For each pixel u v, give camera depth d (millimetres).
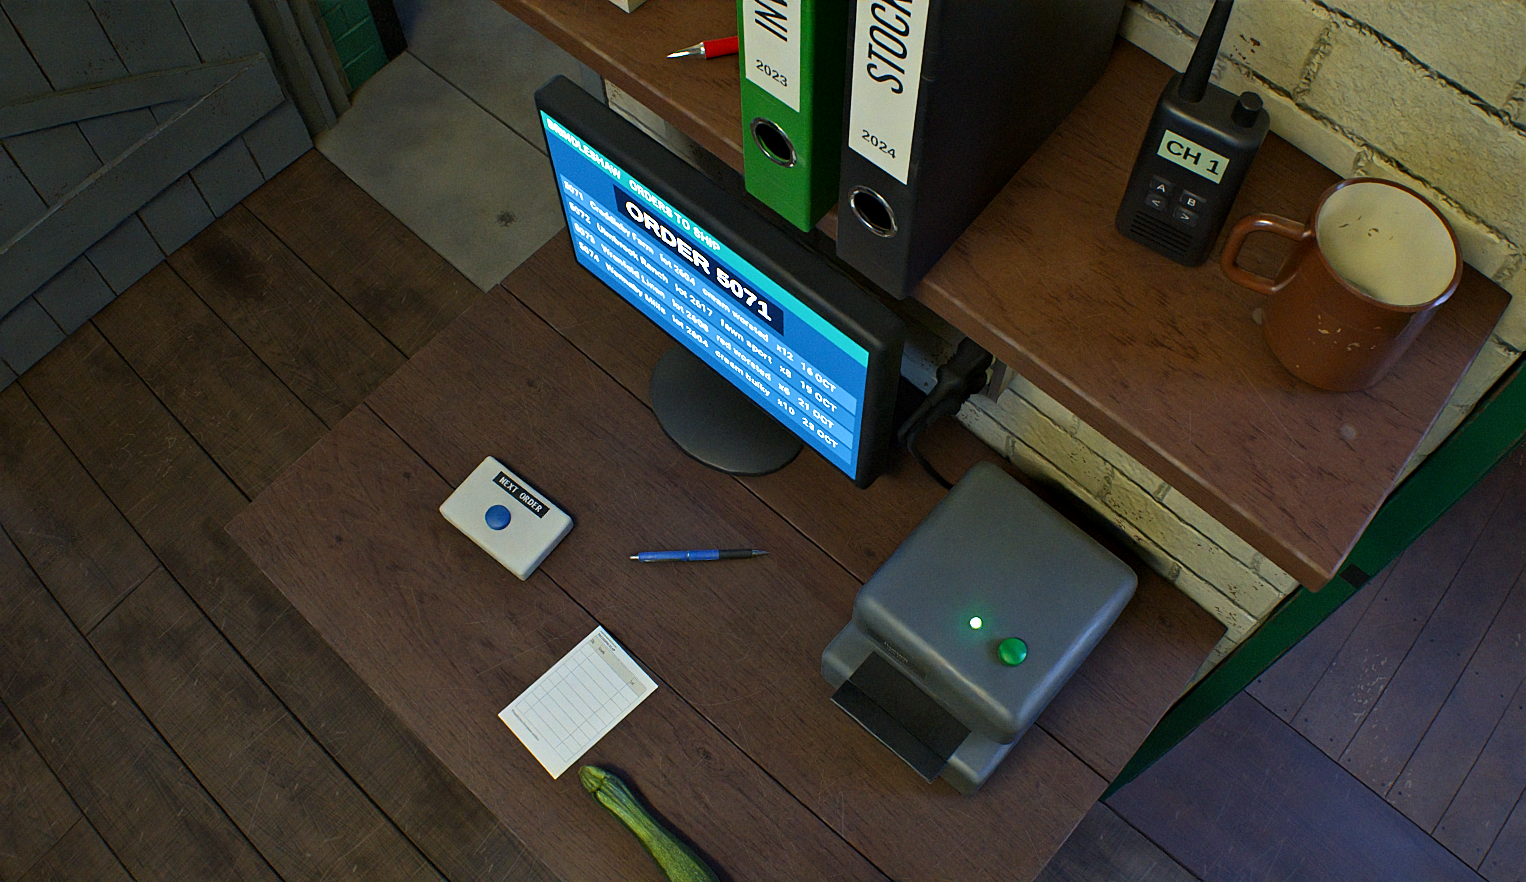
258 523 1301
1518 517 2139
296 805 1920
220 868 1870
